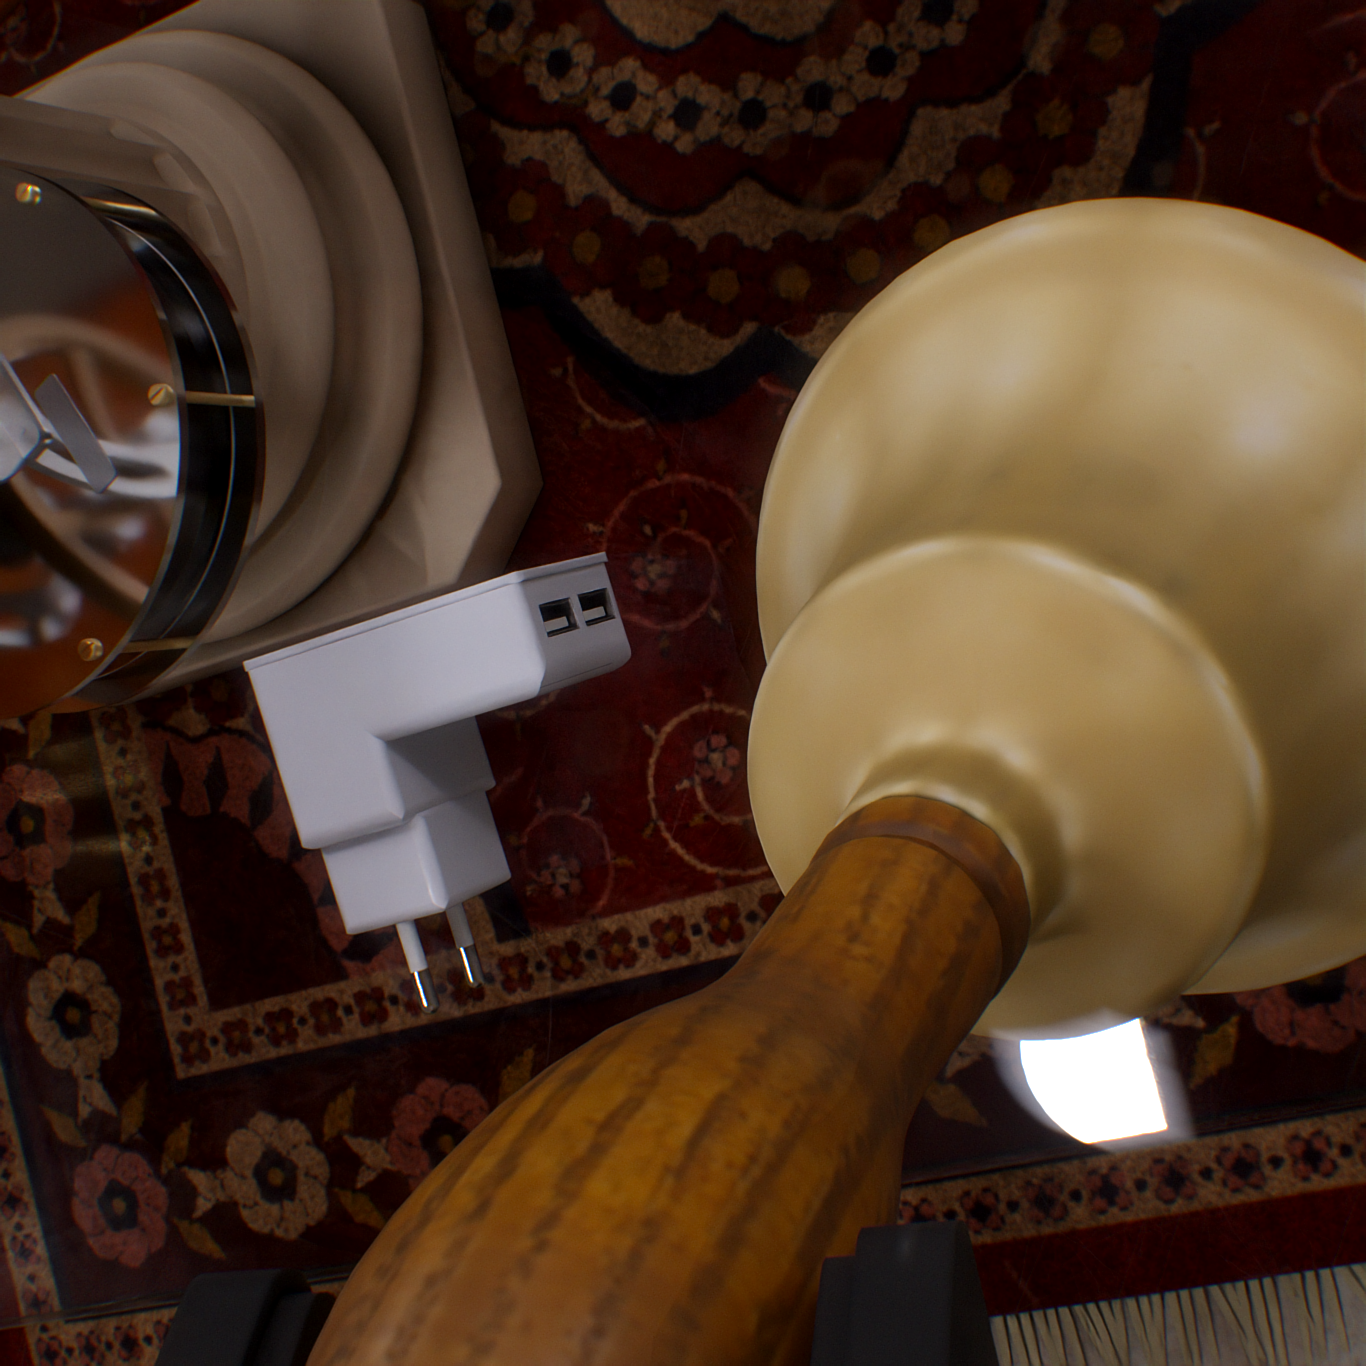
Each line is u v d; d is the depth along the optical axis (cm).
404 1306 11.1
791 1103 12.9
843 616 18.8
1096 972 18.7
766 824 19.7
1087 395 20.6
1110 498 19.1
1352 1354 116.5
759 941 15.6
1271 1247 117.5
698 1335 11.2
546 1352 10.8
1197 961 18.6
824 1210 12.4
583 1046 13.5
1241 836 18.1
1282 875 19.6
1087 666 17.9
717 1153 12.2
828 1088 13.2
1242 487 19.8
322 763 44.8
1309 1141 116.3
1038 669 18.0
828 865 16.3
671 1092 12.5
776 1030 13.5
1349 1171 115.5
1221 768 17.9
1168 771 17.9
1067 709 17.9
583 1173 11.8
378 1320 11.1
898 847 16.4
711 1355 11.2
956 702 18.1
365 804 44.6
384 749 44.4
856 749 18.6
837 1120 13.1
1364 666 20.0
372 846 45.3
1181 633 18.0
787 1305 11.8
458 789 46.4
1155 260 21.5
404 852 45.0
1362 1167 115.2
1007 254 22.2
